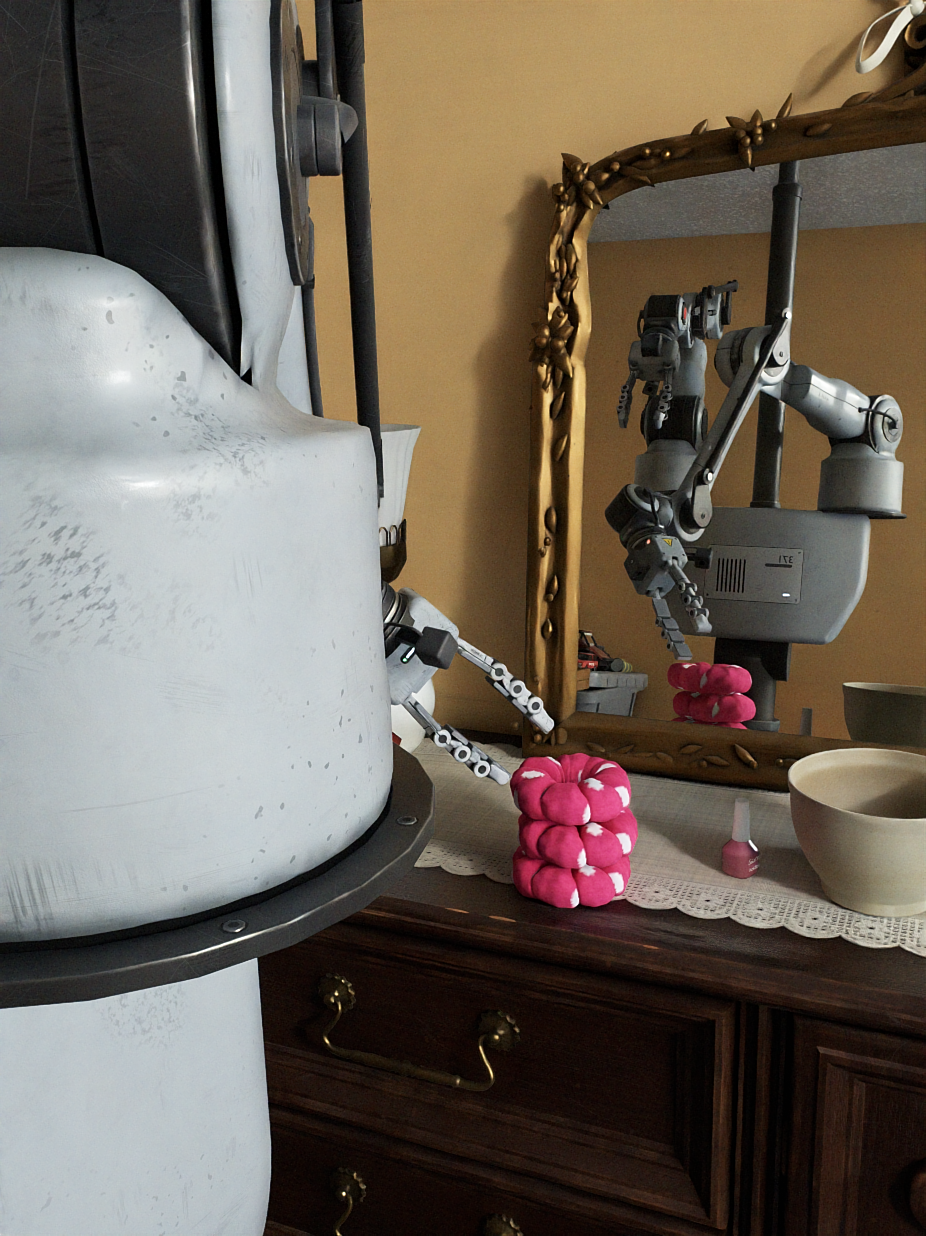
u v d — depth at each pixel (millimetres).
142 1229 296
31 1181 260
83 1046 271
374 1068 1136
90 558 216
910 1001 869
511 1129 1071
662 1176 1012
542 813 1002
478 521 1448
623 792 1013
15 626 215
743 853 1053
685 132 1245
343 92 613
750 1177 979
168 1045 299
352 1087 1138
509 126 1320
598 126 1280
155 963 225
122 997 282
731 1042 948
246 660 236
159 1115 298
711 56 1217
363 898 255
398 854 269
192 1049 307
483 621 1477
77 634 218
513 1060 1066
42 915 228
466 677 1505
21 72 209
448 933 1014
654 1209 1006
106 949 230
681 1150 1004
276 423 253
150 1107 294
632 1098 1023
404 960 1070
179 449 223
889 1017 868
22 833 223
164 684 227
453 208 1369
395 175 1389
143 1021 289
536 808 1001
